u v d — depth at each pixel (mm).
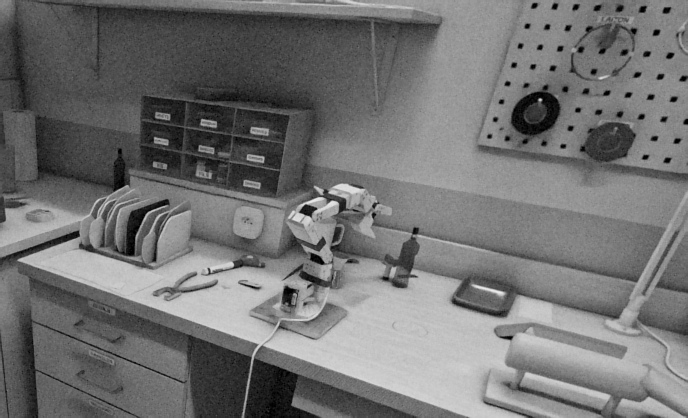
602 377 893
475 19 1270
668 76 1120
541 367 933
